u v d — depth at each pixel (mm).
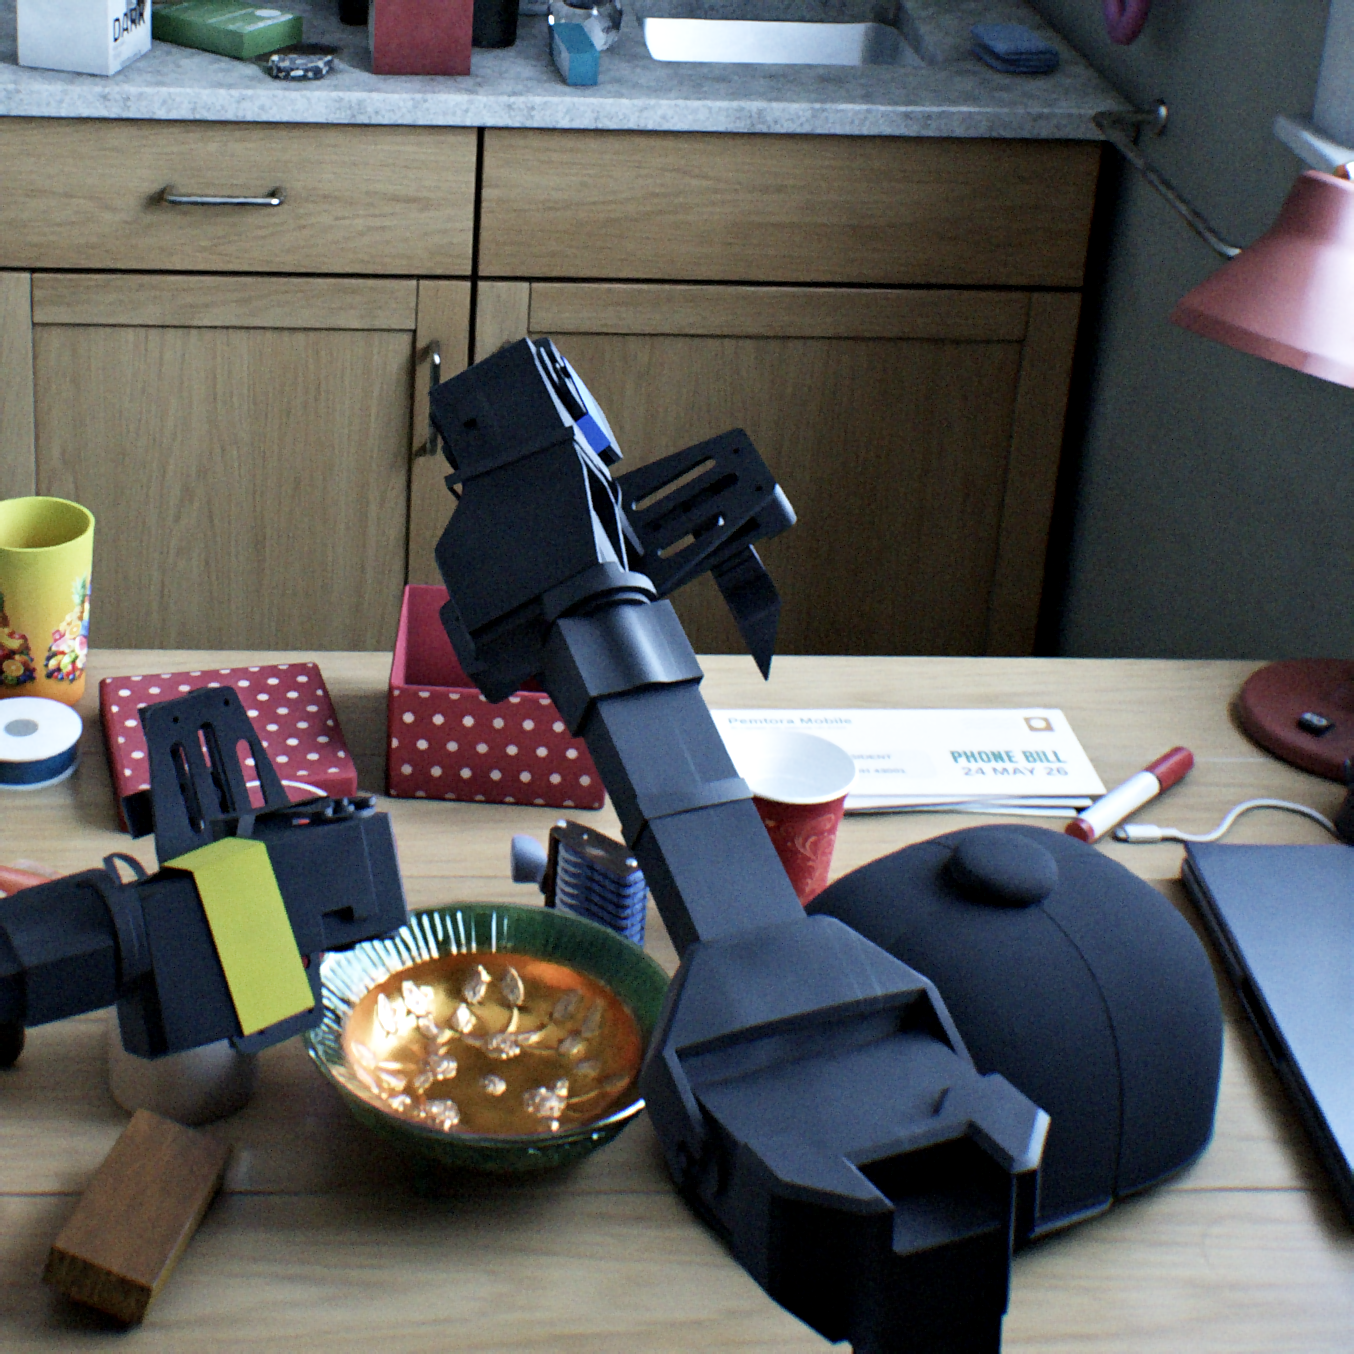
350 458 2710
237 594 2761
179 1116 1328
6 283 2611
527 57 2687
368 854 985
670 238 2632
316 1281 1230
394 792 1631
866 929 1286
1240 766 1711
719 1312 1221
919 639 2825
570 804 1628
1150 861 1600
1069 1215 1261
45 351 2648
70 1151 1309
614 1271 1244
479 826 1606
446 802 1631
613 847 1454
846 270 2655
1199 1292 1247
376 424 2697
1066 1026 1246
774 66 2693
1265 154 2257
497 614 928
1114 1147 1267
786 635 2815
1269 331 1490
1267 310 1497
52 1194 1281
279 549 2744
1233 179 2333
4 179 2571
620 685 900
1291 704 1751
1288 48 2208
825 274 2655
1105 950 1276
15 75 2550
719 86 2613
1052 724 1730
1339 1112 1339
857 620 2813
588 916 1458
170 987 941
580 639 910
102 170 2573
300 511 2729
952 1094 795
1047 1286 1246
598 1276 1241
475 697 1604
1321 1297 1247
